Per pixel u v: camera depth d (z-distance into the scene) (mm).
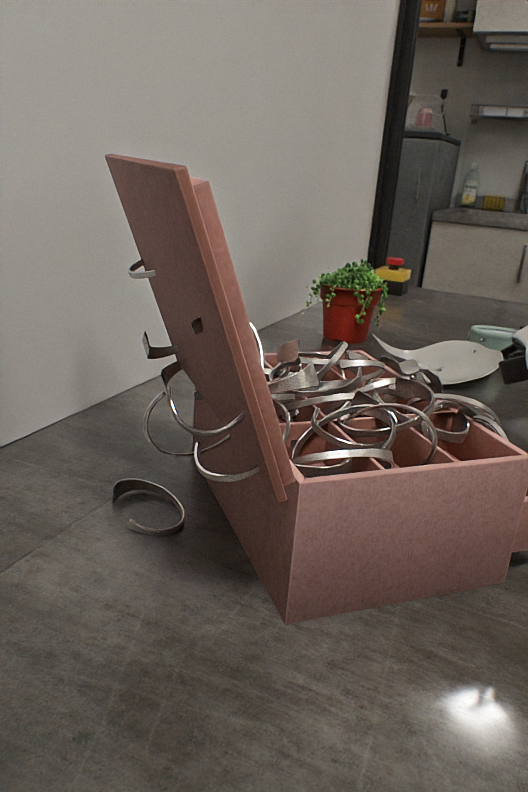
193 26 740
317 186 1194
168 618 401
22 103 544
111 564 449
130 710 334
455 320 1276
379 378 564
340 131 1242
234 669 366
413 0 1392
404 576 426
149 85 690
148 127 704
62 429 654
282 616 408
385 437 485
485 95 2766
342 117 1236
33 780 293
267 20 893
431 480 403
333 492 380
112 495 538
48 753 307
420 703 352
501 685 369
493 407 812
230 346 315
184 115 761
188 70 749
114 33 626
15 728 318
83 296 666
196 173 811
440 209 2687
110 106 642
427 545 423
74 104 598
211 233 301
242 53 851
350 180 1357
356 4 1179
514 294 2410
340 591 410
